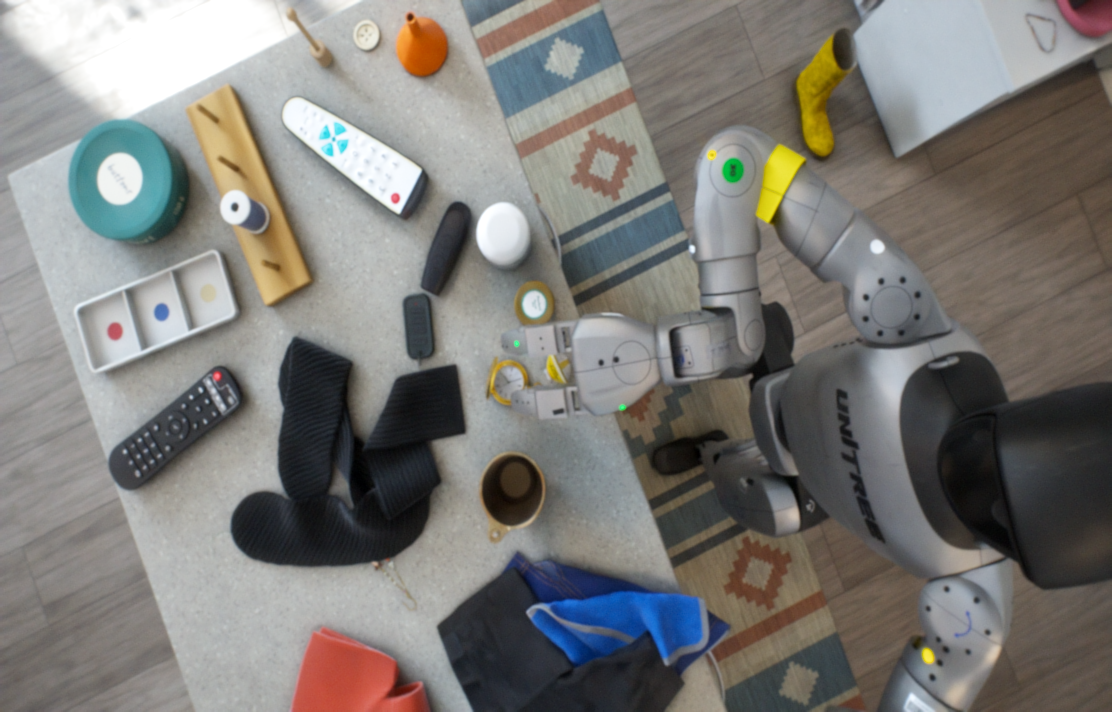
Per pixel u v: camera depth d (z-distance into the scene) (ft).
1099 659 5.638
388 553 2.639
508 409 2.681
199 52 5.745
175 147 2.704
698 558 5.628
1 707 5.567
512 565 2.646
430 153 2.710
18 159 5.707
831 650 5.611
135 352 2.668
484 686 2.630
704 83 5.765
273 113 2.711
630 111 5.739
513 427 2.679
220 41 5.749
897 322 1.993
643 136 5.733
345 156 2.640
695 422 5.661
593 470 2.676
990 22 4.270
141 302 2.674
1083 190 5.758
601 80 5.745
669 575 2.665
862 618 5.635
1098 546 1.358
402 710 2.522
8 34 5.739
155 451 2.597
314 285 2.691
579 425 2.681
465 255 2.699
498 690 2.621
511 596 2.625
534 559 2.664
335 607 2.653
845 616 5.635
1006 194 5.753
